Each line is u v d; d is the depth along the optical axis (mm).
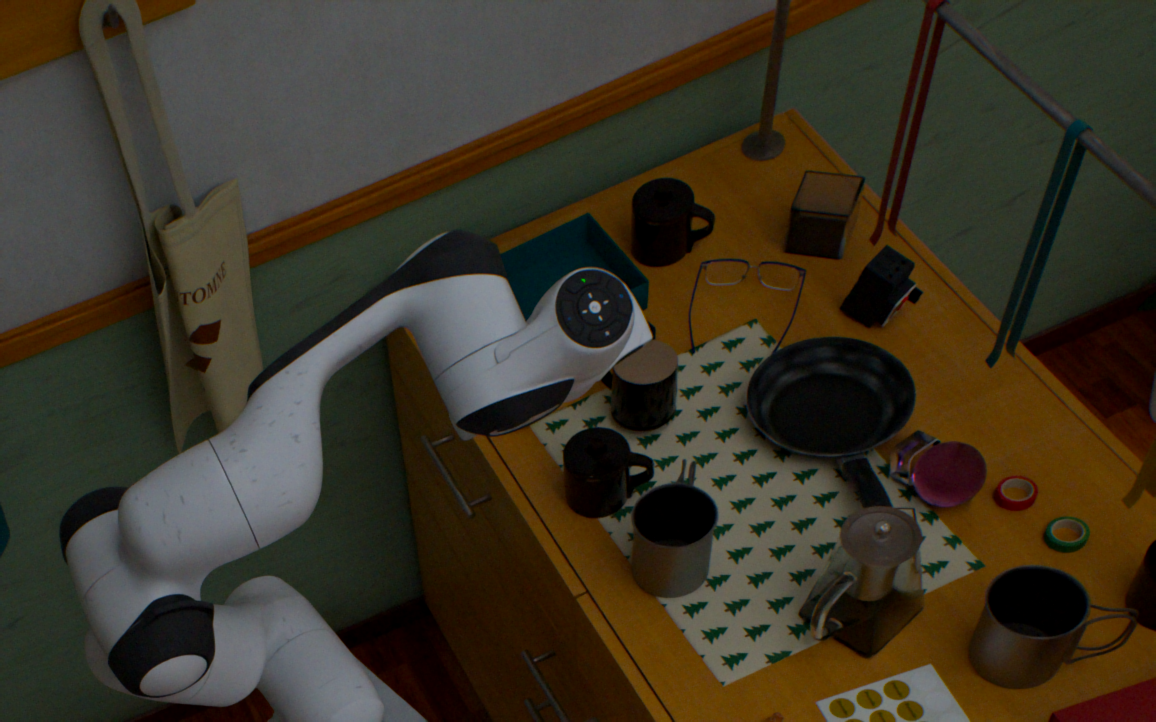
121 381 2364
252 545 1417
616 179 2436
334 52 2077
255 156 2150
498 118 2260
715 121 2426
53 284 2184
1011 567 1940
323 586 2945
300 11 2014
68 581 2665
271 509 1392
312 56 2069
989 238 2904
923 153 2663
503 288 1406
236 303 2260
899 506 2011
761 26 2299
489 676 2736
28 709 2898
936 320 2159
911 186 2714
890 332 2161
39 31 1884
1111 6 2577
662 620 1975
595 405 2176
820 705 1877
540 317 1372
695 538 2013
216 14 1974
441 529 2625
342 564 2915
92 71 1913
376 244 2348
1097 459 2003
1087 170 2864
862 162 2622
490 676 2728
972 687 1863
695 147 2450
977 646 1847
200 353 2237
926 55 2497
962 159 2712
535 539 2082
